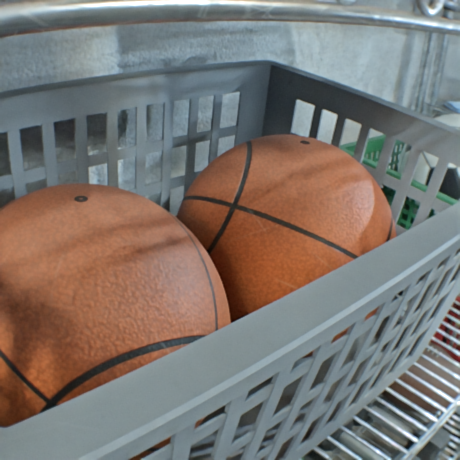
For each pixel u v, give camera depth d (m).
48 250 0.353
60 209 0.380
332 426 0.522
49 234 0.361
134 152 0.636
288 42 0.899
